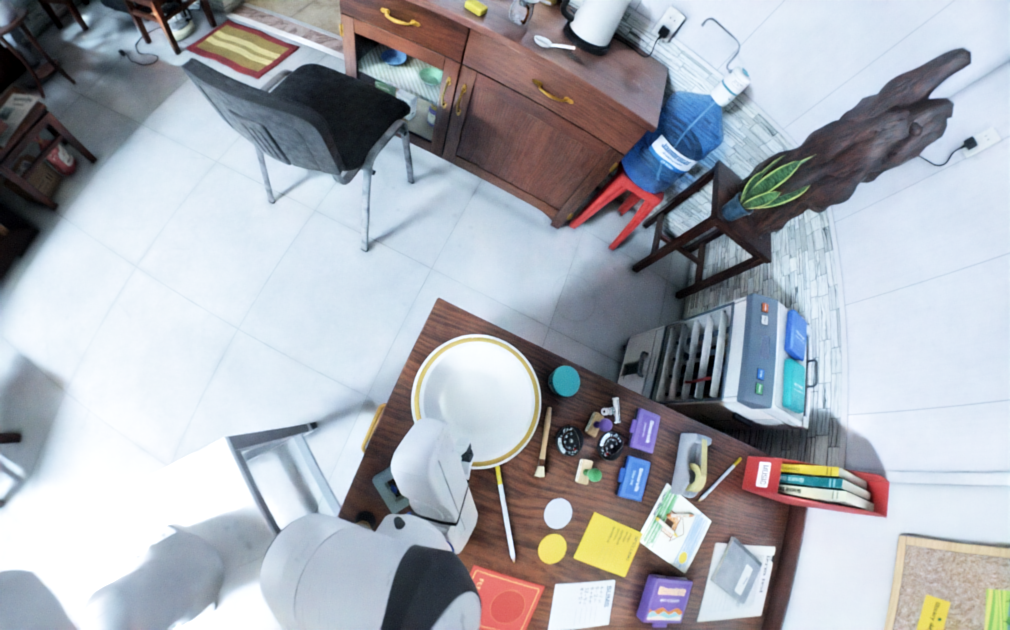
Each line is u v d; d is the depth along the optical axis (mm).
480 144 1370
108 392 891
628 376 1455
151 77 1201
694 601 671
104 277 969
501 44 929
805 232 1230
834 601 591
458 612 176
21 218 820
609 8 855
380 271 1389
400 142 1578
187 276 1108
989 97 539
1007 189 489
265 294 1208
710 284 1655
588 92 986
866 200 972
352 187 1439
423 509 368
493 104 1163
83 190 984
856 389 812
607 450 694
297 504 1058
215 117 1288
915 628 390
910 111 687
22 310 786
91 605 222
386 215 1459
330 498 943
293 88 960
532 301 1580
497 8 926
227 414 1052
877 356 782
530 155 1333
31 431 716
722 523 752
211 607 418
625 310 1740
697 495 748
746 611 706
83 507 744
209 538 462
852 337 887
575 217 1724
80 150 926
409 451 341
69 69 1017
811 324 1061
